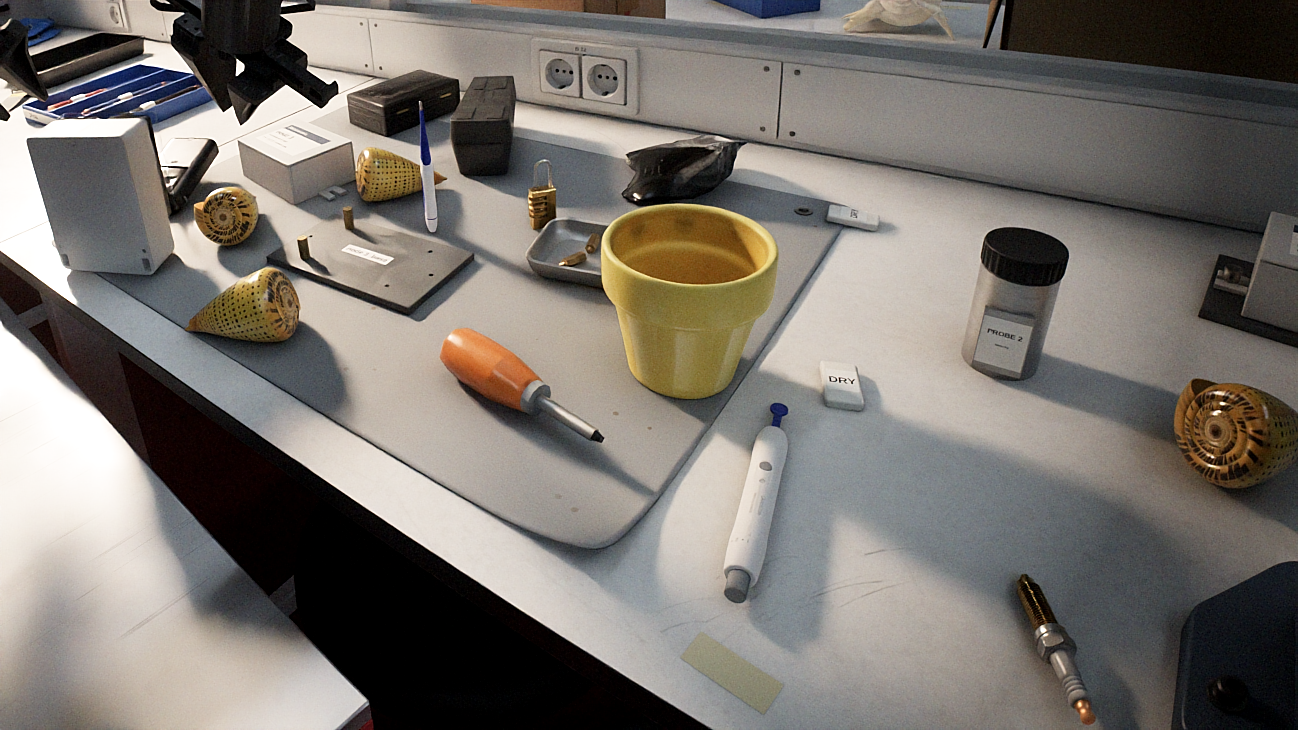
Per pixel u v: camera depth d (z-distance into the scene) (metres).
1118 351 0.443
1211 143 0.523
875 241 0.607
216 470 1.686
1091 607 0.303
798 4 1.215
